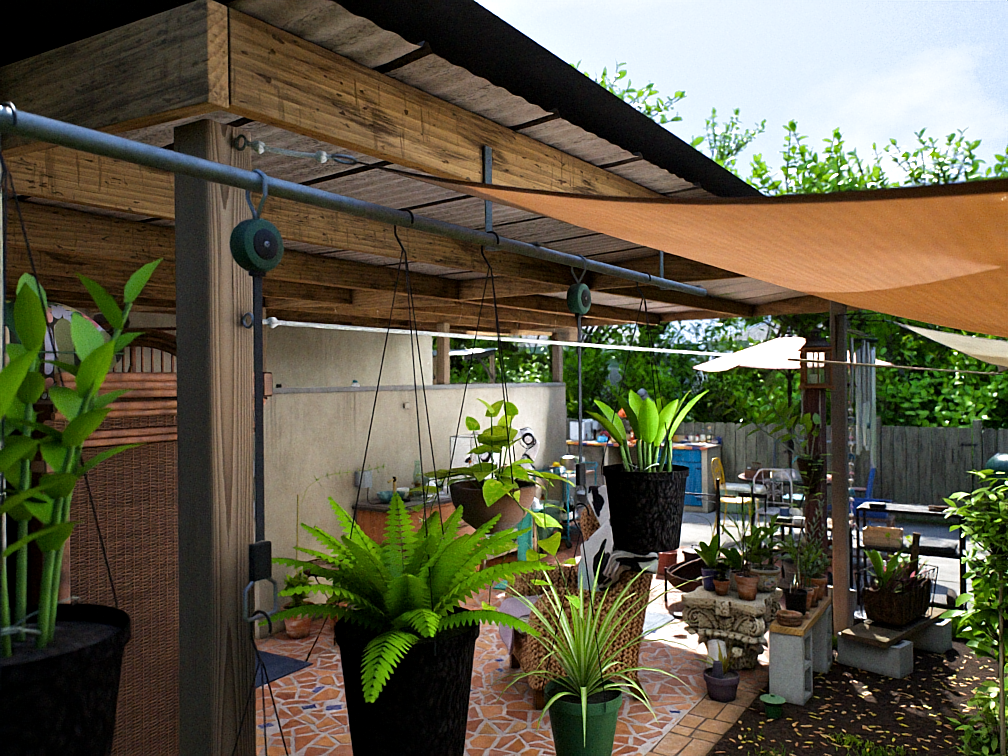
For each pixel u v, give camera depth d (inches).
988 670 202.42
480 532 50.96
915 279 50.86
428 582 51.80
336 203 47.92
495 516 56.96
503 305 211.34
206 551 50.68
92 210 118.20
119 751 66.88
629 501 83.80
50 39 67.78
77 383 31.80
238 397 52.17
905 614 205.63
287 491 240.18
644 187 99.68
